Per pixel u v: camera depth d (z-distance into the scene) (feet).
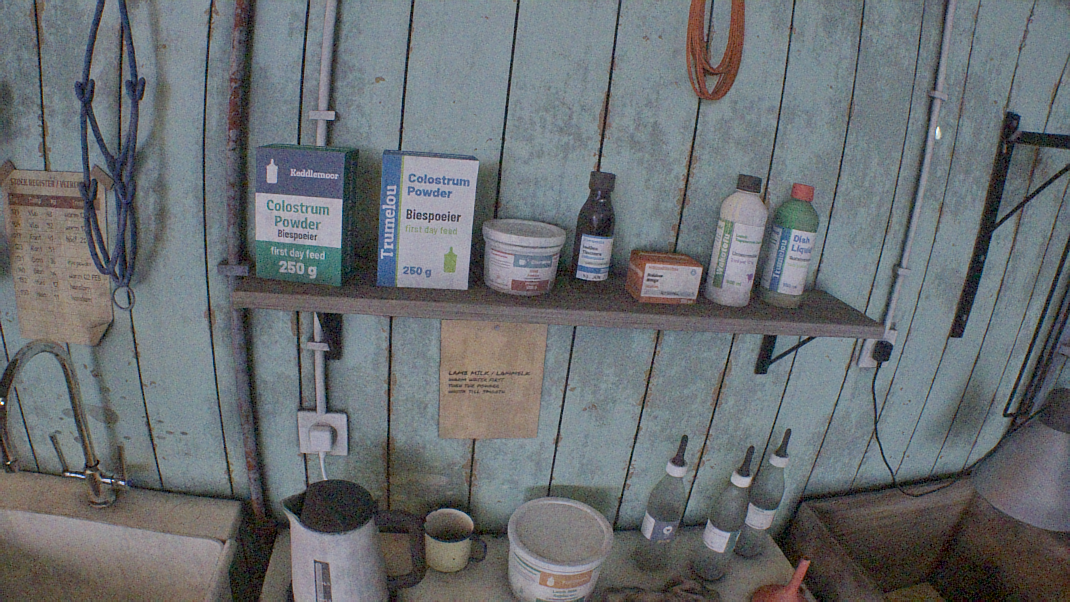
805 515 3.696
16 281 2.518
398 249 2.387
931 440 3.954
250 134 2.518
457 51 2.542
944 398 3.816
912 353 3.585
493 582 3.113
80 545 2.687
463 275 2.481
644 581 3.218
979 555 3.983
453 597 2.965
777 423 3.569
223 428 3.018
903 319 3.462
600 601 3.043
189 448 3.030
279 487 3.196
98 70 2.263
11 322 2.594
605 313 2.445
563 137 2.754
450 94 2.607
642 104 2.747
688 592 3.078
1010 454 2.820
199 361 2.863
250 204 2.632
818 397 3.554
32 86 2.218
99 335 2.687
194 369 2.873
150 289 2.687
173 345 2.809
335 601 2.485
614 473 3.497
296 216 2.266
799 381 3.479
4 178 2.329
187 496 3.075
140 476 3.046
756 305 2.796
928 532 4.197
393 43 2.484
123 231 2.312
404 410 3.137
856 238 3.187
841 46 2.764
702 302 2.734
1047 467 2.619
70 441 2.898
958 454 4.099
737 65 2.540
